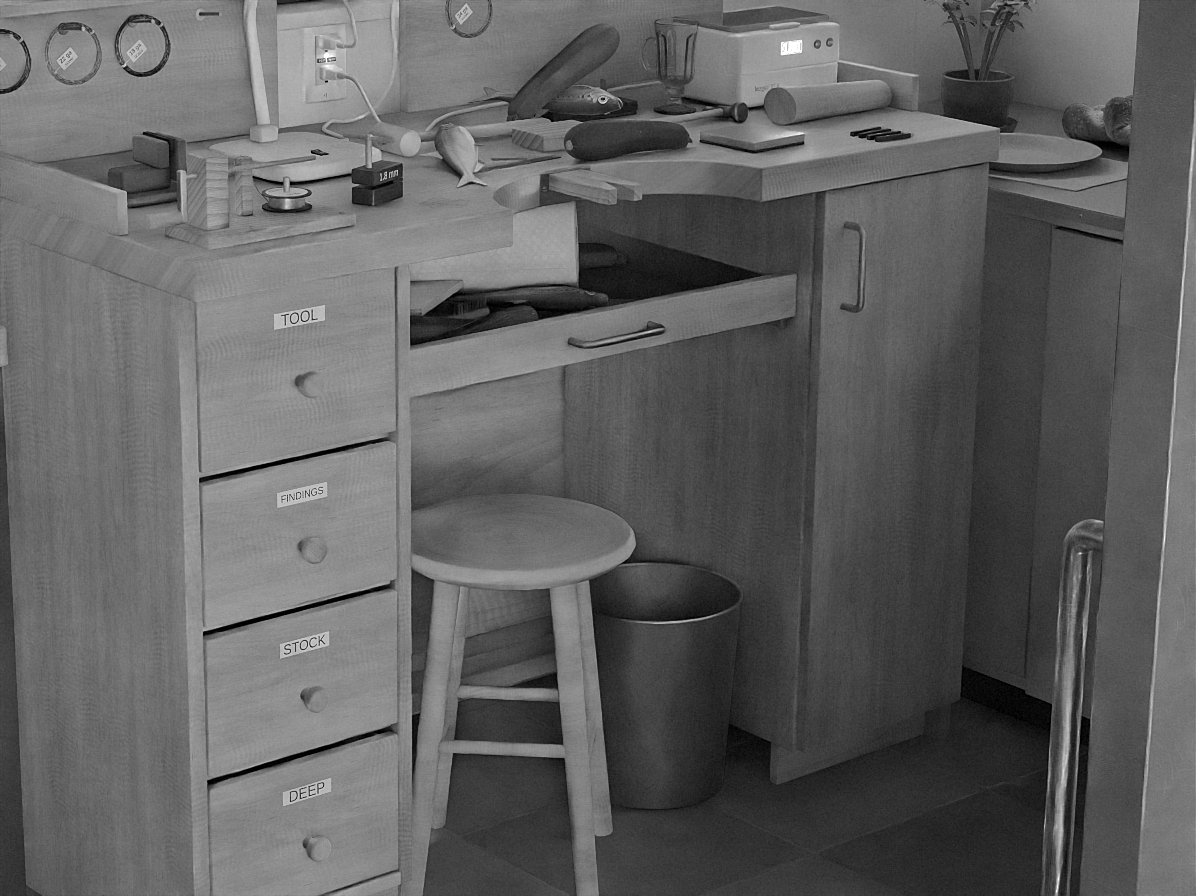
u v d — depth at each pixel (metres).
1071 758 1.603
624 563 4.302
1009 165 4.209
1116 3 4.601
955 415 4.119
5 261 3.539
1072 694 1.592
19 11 3.543
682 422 4.146
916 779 4.158
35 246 3.477
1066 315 4.080
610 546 3.686
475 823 3.995
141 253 3.297
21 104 3.668
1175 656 1.519
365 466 3.483
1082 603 1.577
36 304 3.500
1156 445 1.482
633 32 4.291
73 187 3.385
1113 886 1.559
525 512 3.819
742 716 4.162
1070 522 4.144
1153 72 1.441
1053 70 4.723
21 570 3.650
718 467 4.105
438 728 3.716
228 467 3.355
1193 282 1.456
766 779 4.151
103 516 3.469
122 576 3.460
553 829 3.980
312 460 3.436
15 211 3.498
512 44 4.151
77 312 3.429
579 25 4.222
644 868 3.868
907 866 3.885
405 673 3.599
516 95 3.943
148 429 3.354
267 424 3.375
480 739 4.274
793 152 3.839
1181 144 1.435
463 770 4.166
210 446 3.331
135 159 3.522
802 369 3.939
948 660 4.234
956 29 4.465
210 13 3.782
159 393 3.322
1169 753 1.535
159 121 3.803
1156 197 1.453
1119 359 1.490
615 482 4.284
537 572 3.597
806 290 3.905
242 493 3.375
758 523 4.062
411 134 3.771
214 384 3.315
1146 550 1.499
